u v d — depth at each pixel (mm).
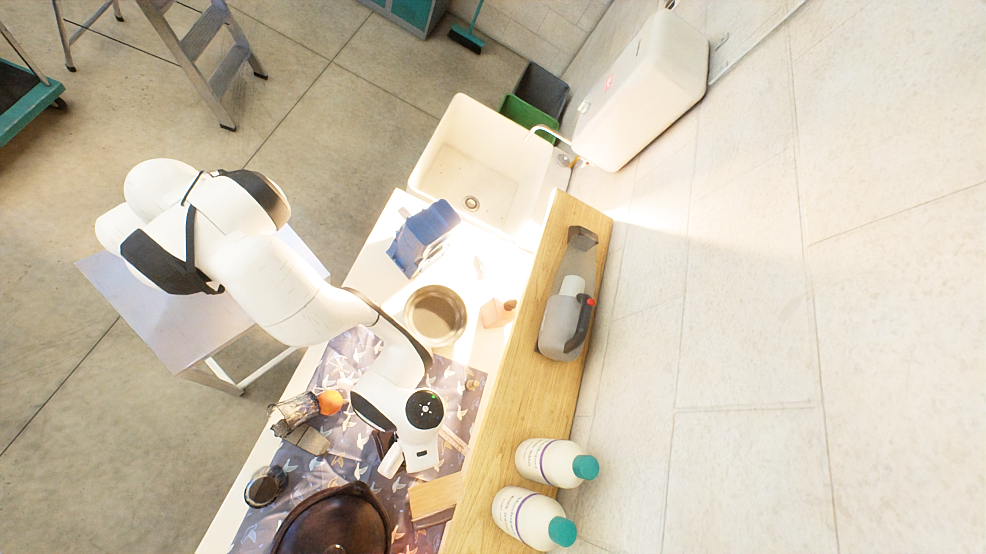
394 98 2582
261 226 581
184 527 1512
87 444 1488
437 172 1855
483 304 1288
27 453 1425
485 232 1429
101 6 2057
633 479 658
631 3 2171
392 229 1293
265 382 1771
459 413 1175
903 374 399
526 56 3208
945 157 452
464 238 1386
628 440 710
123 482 1490
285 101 2274
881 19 616
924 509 347
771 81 787
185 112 2036
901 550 349
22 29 1881
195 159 1976
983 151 423
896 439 382
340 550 850
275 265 531
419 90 2685
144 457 1534
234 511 904
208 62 2175
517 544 759
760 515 460
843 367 449
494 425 821
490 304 1235
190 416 1629
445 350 1225
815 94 667
